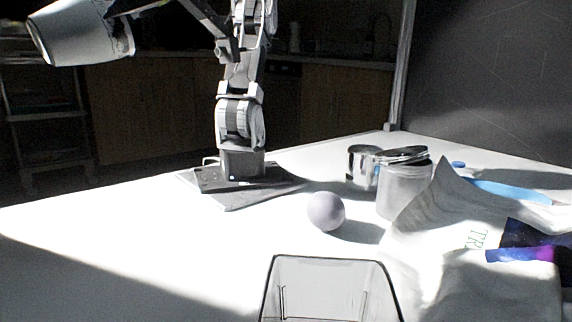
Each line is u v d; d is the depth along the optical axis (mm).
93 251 471
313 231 540
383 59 2529
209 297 394
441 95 1081
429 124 1129
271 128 2998
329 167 823
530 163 903
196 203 619
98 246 482
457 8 998
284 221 567
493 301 363
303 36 3365
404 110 1188
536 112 902
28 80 2639
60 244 484
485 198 594
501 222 527
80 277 419
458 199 589
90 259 454
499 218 536
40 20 350
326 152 937
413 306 382
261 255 475
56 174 2665
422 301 392
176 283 414
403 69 1133
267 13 648
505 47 926
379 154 574
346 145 1009
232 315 369
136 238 505
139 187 677
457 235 526
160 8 3088
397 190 554
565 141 868
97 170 2773
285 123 2835
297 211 602
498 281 376
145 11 3019
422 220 546
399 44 1122
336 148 976
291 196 660
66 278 417
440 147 1021
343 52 2987
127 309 372
